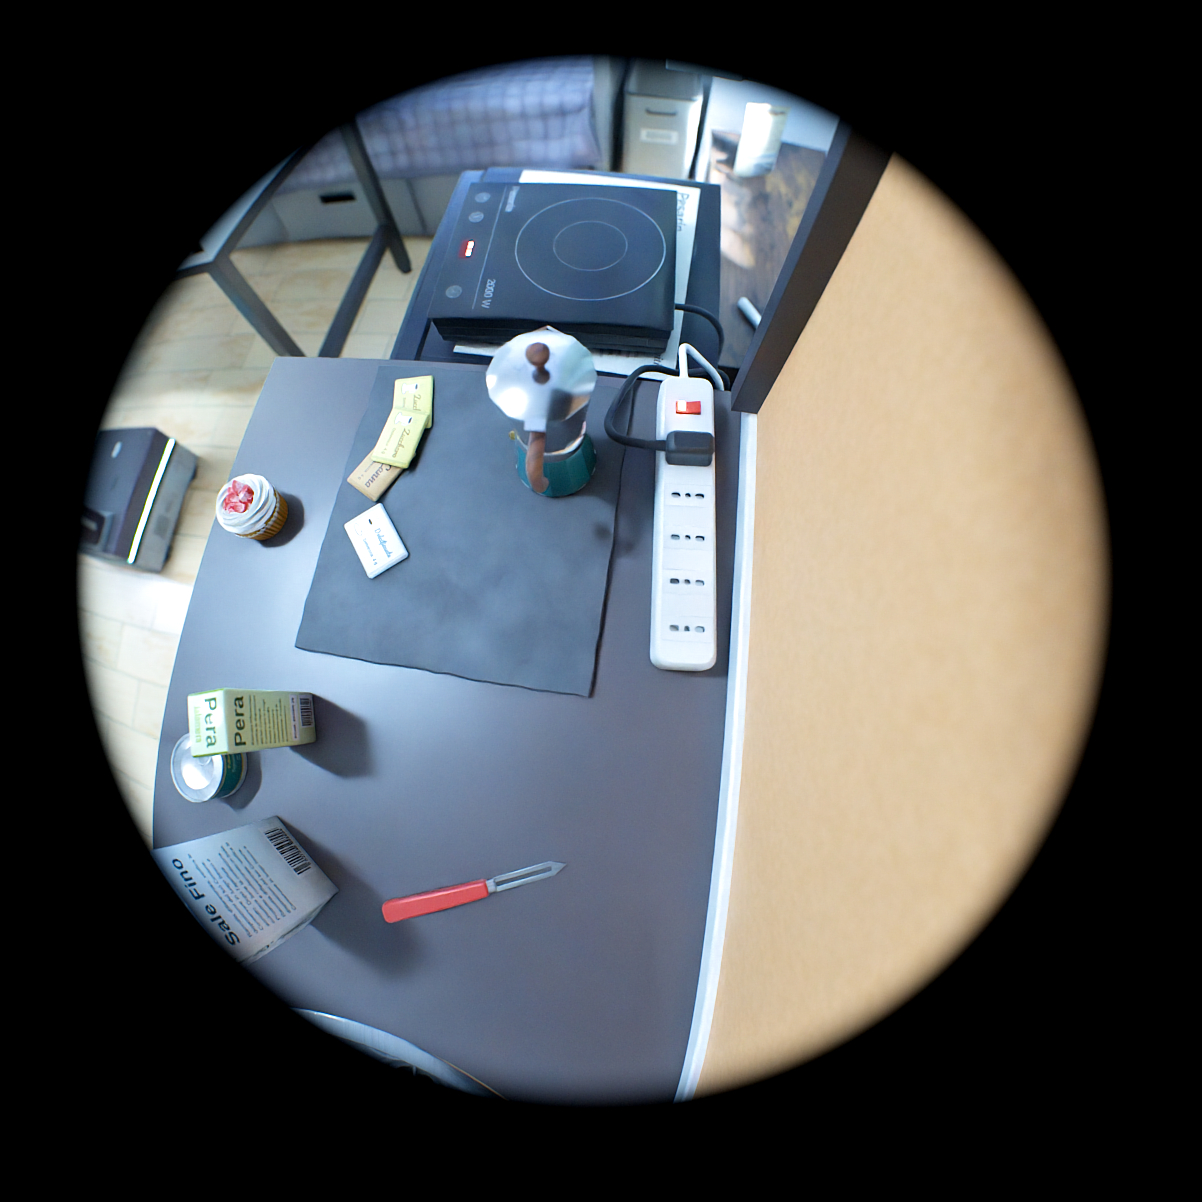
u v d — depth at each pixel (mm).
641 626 436
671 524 419
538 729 414
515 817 395
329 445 487
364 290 1386
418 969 362
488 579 440
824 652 258
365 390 504
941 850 141
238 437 1480
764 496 405
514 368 336
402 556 441
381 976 359
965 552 153
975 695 140
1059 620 109
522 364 335
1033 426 123
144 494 1221
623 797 399
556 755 408
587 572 441
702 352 589
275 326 1048
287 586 448
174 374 1565
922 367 186
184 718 414
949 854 136
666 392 453
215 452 1467
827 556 269
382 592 437
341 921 371
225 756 379
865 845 187
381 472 463
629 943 368
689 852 387
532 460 330
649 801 398
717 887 357
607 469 468
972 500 152
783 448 368
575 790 401
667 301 538
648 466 477
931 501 176
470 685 423
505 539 450
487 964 364
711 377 579
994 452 141
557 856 387
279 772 403
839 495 261
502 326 550
